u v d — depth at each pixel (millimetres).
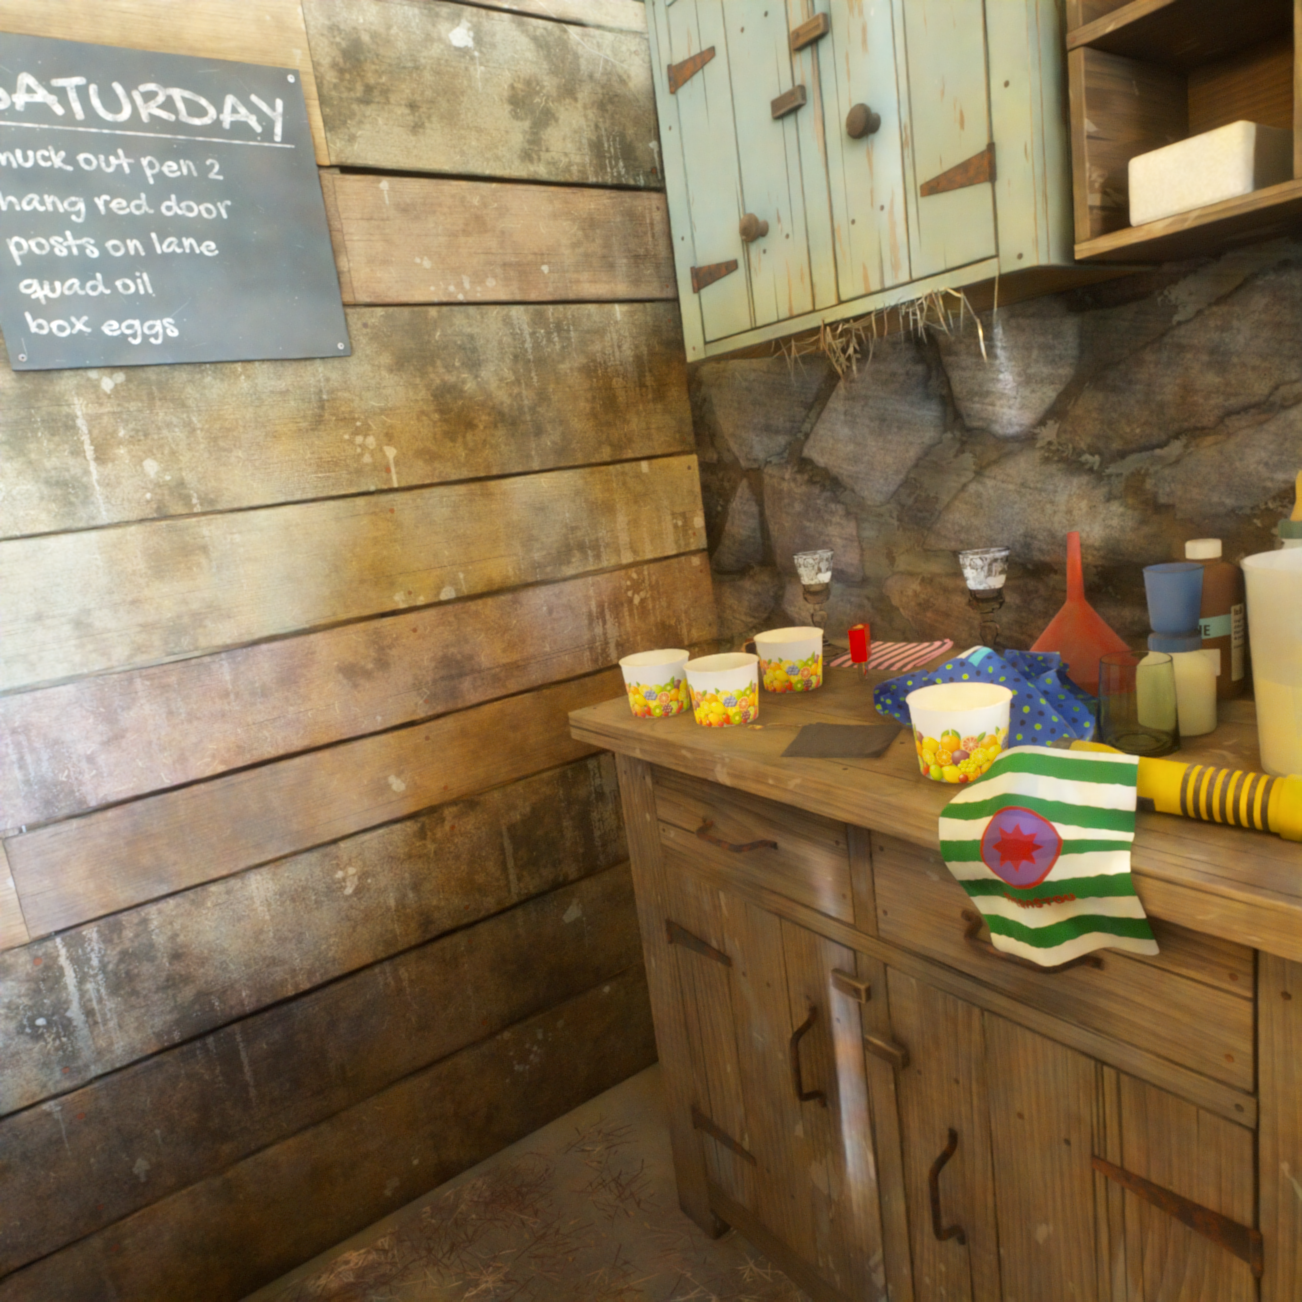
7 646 1210
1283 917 608
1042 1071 858
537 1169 1655
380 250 1447
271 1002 1445
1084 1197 850
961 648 1426
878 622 1565
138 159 1236
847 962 1047
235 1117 1429
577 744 1726
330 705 1458
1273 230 924
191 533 1323
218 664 1360
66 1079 1293
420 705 1544
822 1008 1102
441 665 1559
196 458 1322
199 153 1277
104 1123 1325
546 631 1669
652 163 1718
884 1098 1045
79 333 1214
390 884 1541
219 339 1310
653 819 1320
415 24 1446
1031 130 916
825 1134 1151
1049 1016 837
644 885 1382
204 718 1355
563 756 1711
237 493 1357
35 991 1263
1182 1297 788
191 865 1362
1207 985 711
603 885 1789
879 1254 1116
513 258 1575
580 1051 1787
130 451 1274
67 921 1277
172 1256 1391
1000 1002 879
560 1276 1426
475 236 1533
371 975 1536
